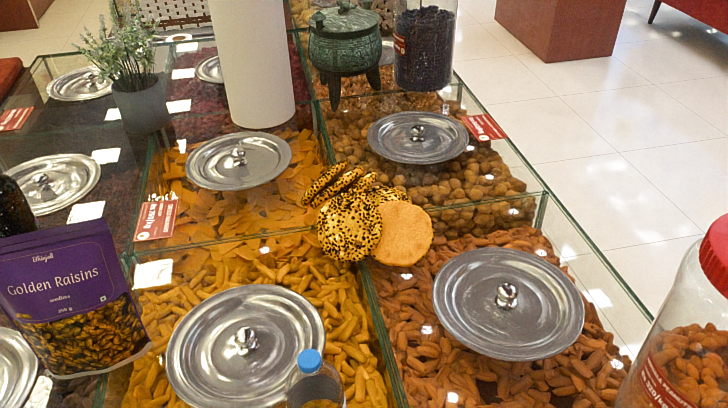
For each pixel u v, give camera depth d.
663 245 2.046
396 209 0.750
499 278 0.718
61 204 0.861
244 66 0.953
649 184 2.352
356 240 0.724
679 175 2.398
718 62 3.318
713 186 2.327
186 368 0.613
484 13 4.129
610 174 2.419
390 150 0.976
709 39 3.607
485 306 0.679
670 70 3.247
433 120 1.045
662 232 2.104
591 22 3.251
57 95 1.175
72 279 0.530
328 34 0.991
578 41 3.313
